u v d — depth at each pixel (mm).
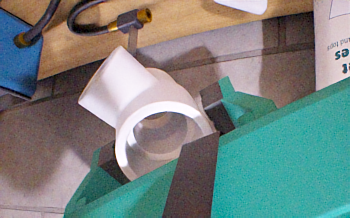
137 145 127
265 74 330
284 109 73
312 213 54
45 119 502
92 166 124
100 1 280
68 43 379
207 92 111
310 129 65
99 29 334
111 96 104
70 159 466
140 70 109
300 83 312
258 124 74
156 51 398
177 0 293
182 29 349
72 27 327
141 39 374
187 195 64
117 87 103
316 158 60
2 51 287
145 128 146
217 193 68
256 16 315
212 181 64
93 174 119
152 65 400
